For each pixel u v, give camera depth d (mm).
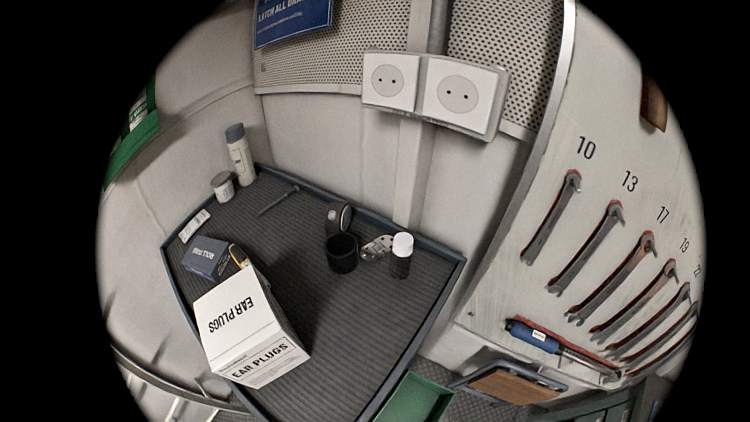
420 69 225
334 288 412
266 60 379
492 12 157
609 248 230
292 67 375
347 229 502
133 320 291
